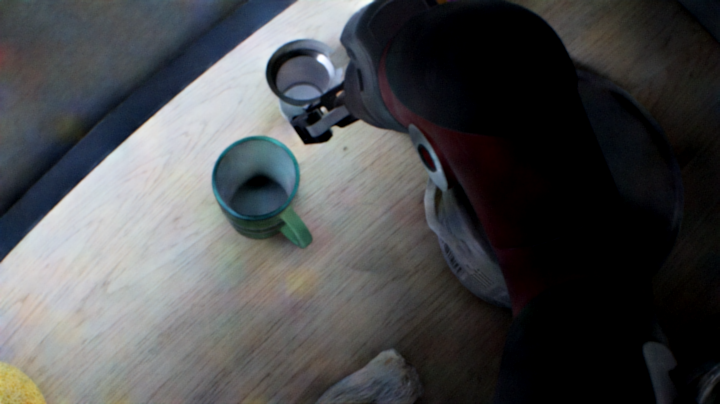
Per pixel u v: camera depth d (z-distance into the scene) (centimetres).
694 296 94.9
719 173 96.4
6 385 73.0
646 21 96.2
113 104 86.9
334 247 89.1
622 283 40.3
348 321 89.0
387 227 90.0
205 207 87.3
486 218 46.0
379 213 90.0
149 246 86.2
